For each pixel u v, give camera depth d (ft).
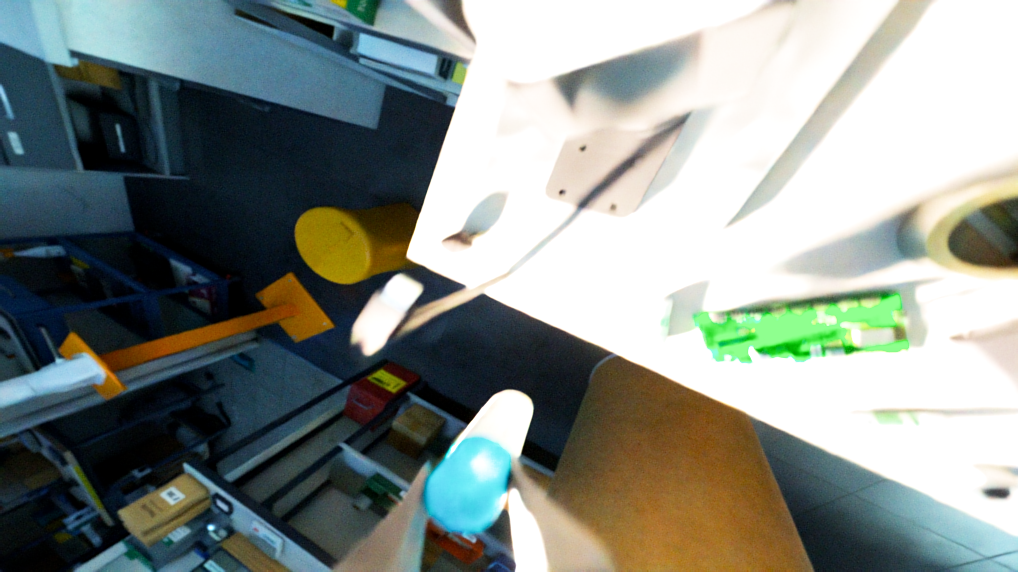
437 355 5.538
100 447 9.729
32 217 5.865
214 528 3.525
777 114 0.603
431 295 5.050
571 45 0.247
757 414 0.888
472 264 1.037
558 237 0.897
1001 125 0.540
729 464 2.298
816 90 0.572
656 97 0.330
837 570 4.321
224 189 5.882
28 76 4.123
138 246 7.036
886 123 0.587
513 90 0.294
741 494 2.072
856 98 0.588
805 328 0.753
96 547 10.101
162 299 7.283
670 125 0.633
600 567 0.333
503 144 0.809
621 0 0.207
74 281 6.354
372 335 0.476
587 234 0.864
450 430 5.432
